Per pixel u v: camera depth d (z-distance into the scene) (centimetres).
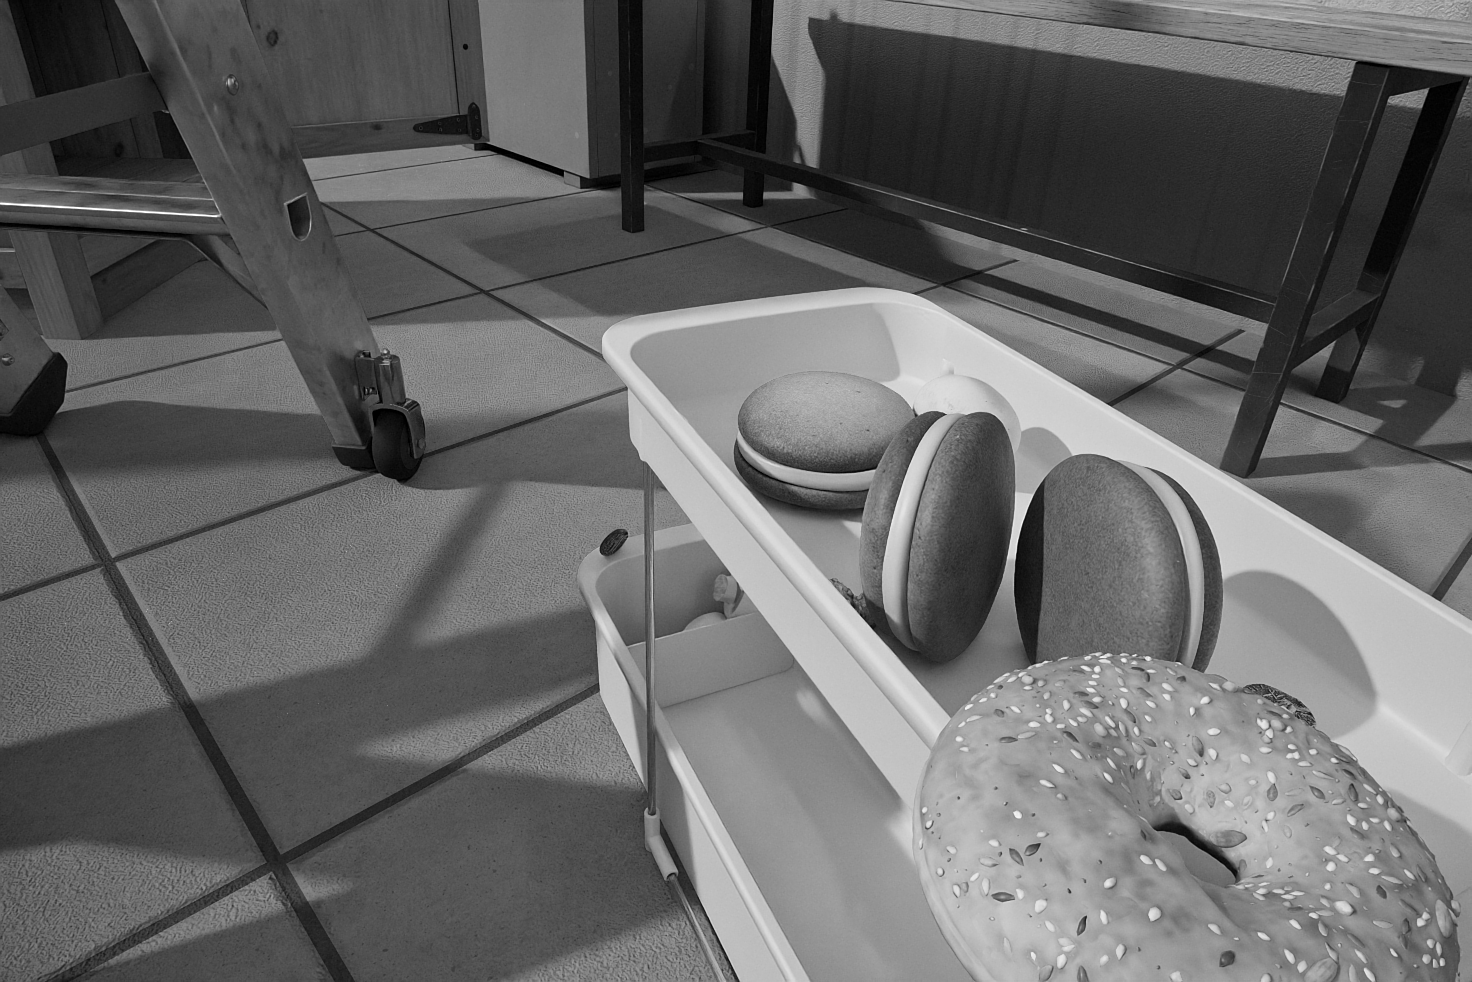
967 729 21.6
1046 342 133.2
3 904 53.0
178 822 58.6
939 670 32.4
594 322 132.7
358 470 96.0
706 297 143.0
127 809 59.2
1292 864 19.2
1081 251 123.2
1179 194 141.4
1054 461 43.9
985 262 163.6
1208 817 20.9
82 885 54.4
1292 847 19.5
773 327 49.1
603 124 186.9
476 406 109.2
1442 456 108.4
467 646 74.0
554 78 187.6
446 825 59.5
